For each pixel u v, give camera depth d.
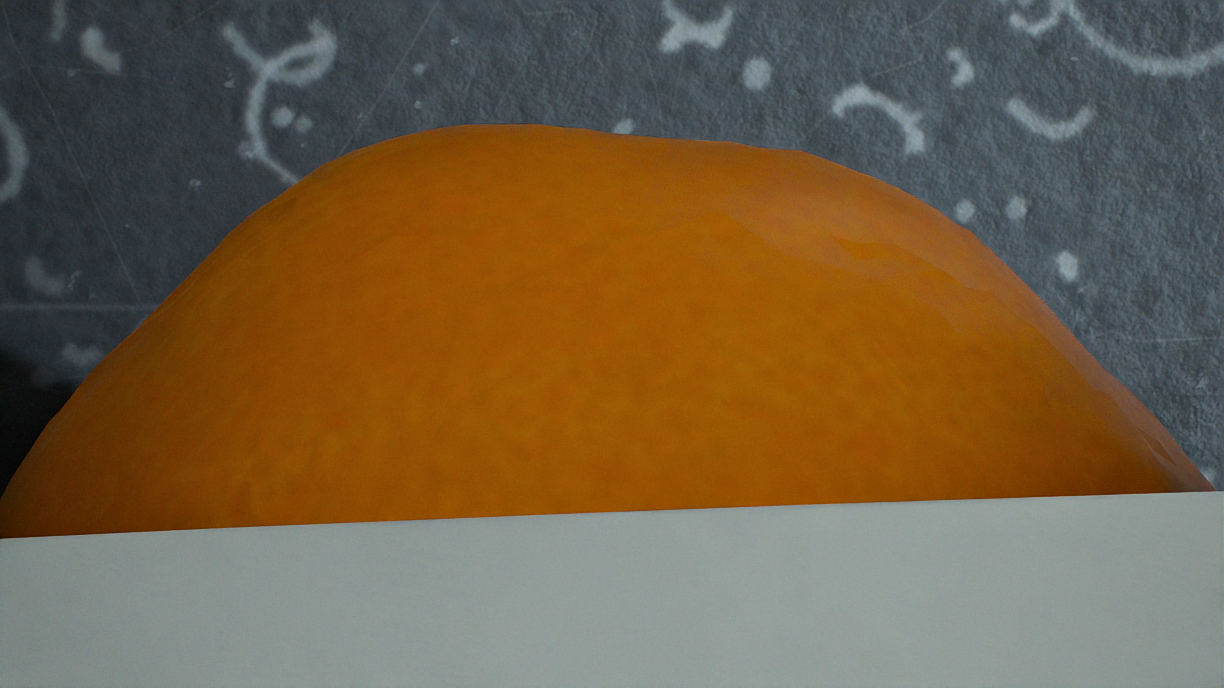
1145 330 0.262
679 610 0.078
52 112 0.237
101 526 0.142
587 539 0.083
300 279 0.143
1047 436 0.144
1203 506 0.084
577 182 0.147
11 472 0.244
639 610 0.079
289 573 0.082
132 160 0.240
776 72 0.249
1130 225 0.259
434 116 0.244
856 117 0.252
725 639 0.077
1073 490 0.143
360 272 0.142
